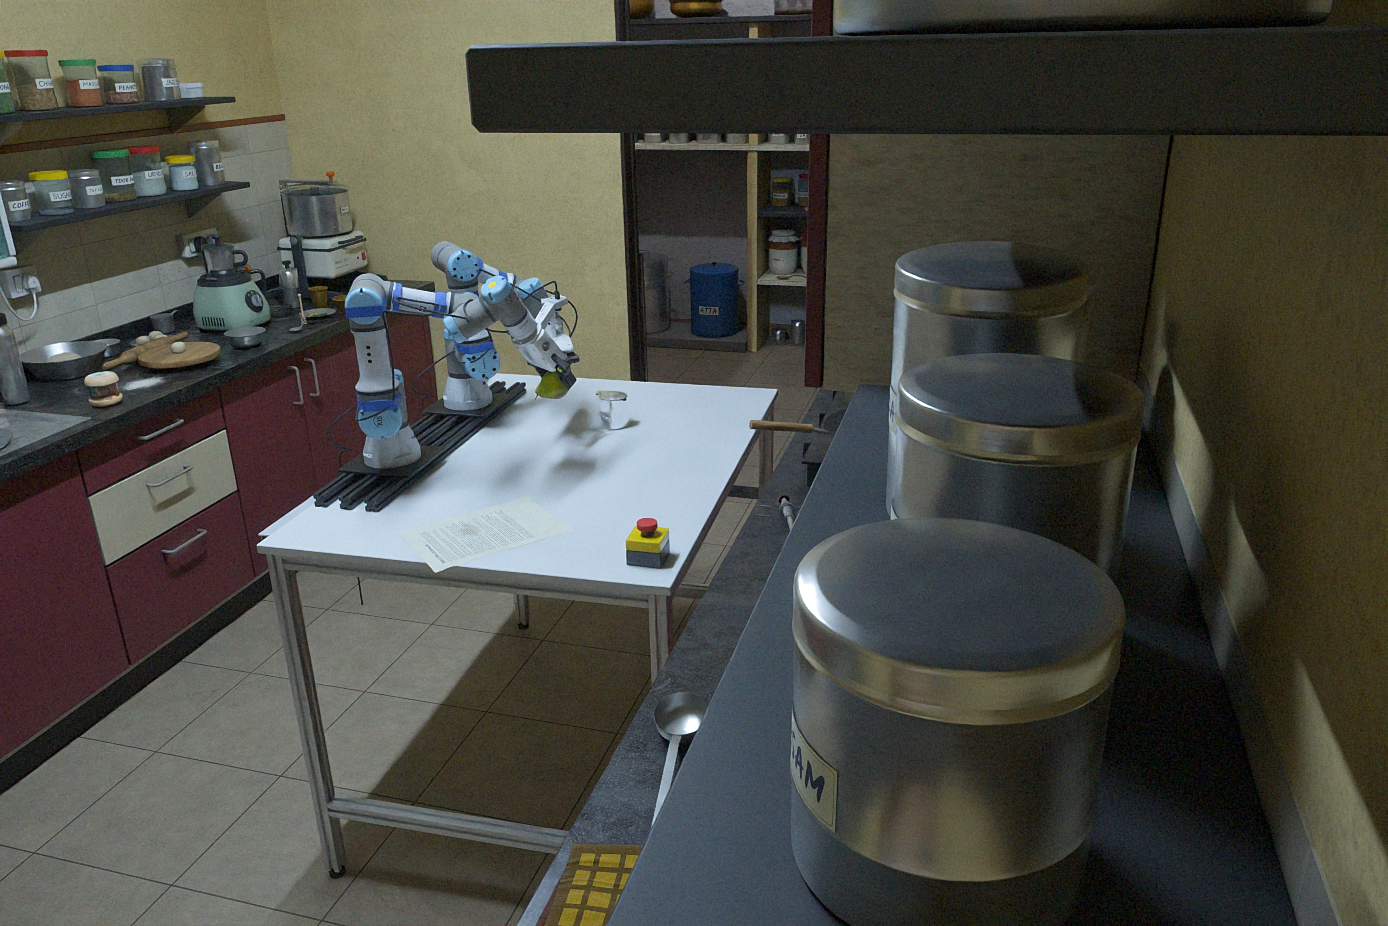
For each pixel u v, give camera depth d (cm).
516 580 200.8
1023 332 63.9
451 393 275.6
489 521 219.7
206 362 336.5
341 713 304.0
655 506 225.3
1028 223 97.3
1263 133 21.0
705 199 656.3
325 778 235.7
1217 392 64.4
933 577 39.2
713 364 621.9
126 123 360.2
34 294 324.6
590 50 24.0
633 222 418.2
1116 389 52.2
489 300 220.1
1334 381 42.6
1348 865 36.5
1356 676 37.3
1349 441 40.2
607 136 401.4
